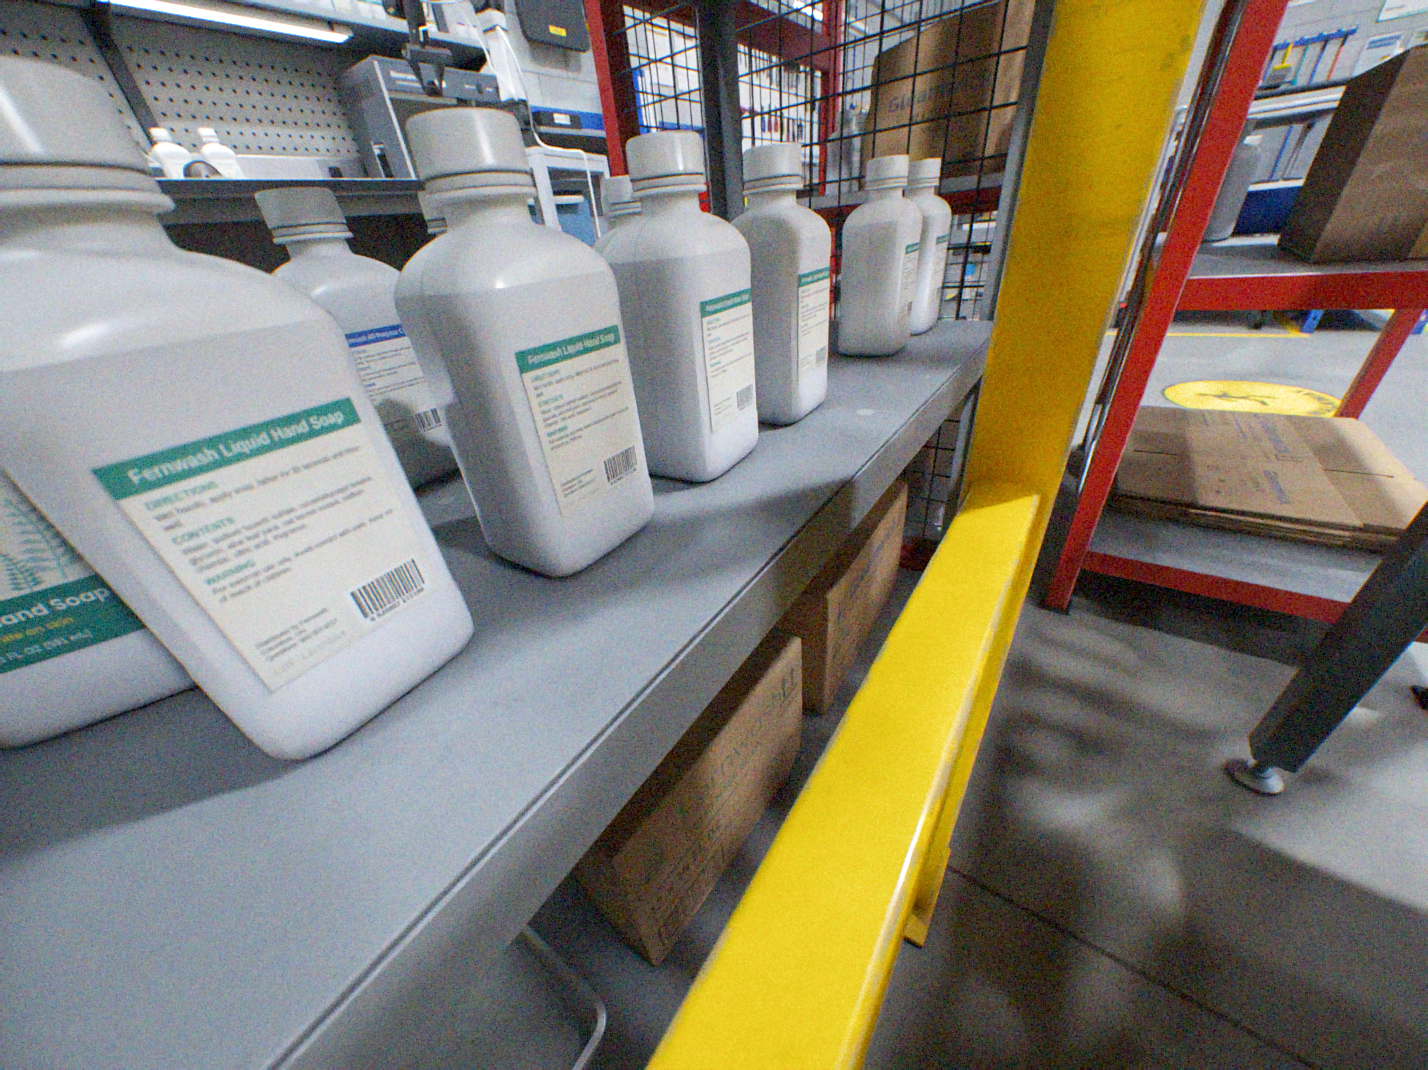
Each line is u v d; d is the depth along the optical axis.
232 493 0.135
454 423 0.225
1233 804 0.634
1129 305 1.099
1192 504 0.900
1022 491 0.284
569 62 2.669
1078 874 0.586
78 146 0.112
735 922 0.122
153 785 0.170
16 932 0.134
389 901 0.132
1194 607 0.929
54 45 1.422
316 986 0.117
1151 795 0.653
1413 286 0.556
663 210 0.272
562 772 0.161
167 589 0.131
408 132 0.183
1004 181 0.608
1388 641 0.506
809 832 0.137
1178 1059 0.455
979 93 0.770
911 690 0.174
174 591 0.132
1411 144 0.564
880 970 0.112
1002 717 0.772
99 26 1.452
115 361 0.113
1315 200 0.694
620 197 0.411
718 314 0.288
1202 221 0.620
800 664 0.544
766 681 0.484
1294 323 2.506
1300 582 0.757
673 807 0.404
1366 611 0.507
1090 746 0.718
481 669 0.202
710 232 0.270
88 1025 0.115
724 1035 0.104
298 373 0.142
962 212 0.704
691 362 0.286
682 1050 0.103
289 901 0.134
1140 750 0.706
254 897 0.136
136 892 0.140
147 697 0.199
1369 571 0.763
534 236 0.196
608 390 0.235
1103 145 0.209
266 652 0.150
